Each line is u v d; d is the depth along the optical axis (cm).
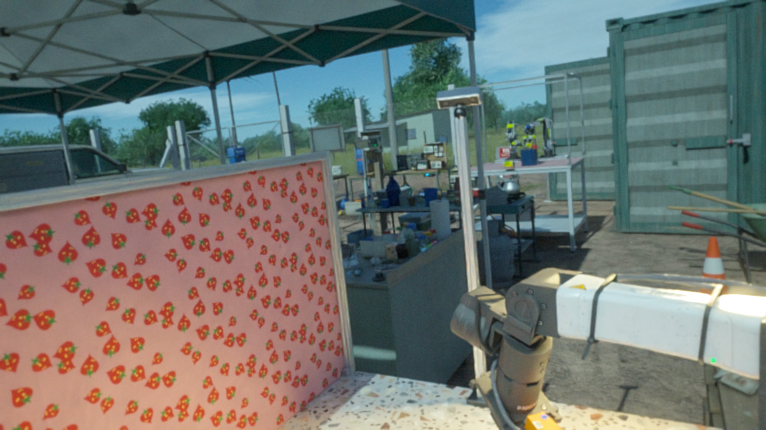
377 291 227.2
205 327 97.5
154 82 460.1
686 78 536.3
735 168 525.0
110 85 490.2
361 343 236.5
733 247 498.5
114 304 81.7
